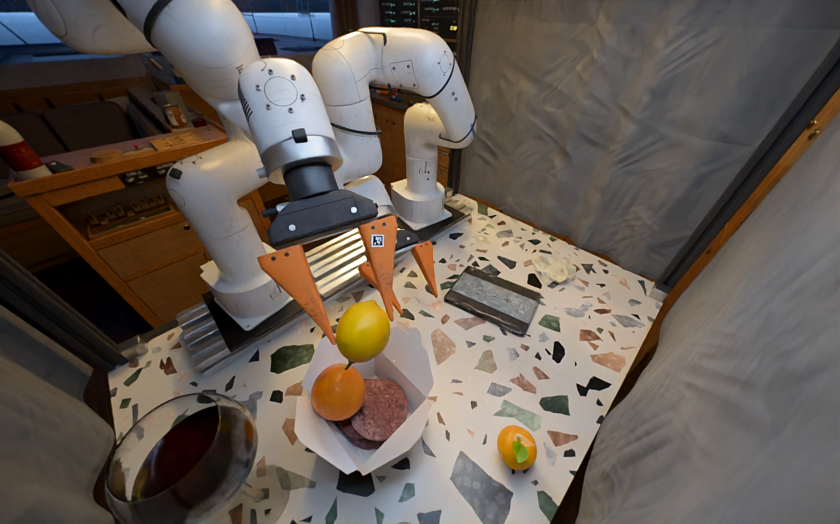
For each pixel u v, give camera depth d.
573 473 0.396
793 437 0.141
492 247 0.776
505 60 0.714
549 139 0.719
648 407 0.314
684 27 0.476
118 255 1.291
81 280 1.957
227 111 0.322
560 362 0.521
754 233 0.402
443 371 0.508
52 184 1.056
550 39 0.620
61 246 2.024
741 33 0.439
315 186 0.279
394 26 2.004
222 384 0.491
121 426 0.441
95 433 0.401
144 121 1.868
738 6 0.433
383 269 0.310
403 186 0.785
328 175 0.290
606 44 0.554
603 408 0.461
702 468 0.191
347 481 0.389
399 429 0.376
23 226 1.857
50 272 2.017
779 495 0.114
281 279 0.281
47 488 0.322
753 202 0.688
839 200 0.232
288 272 0.282
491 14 0.684
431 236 0.786
